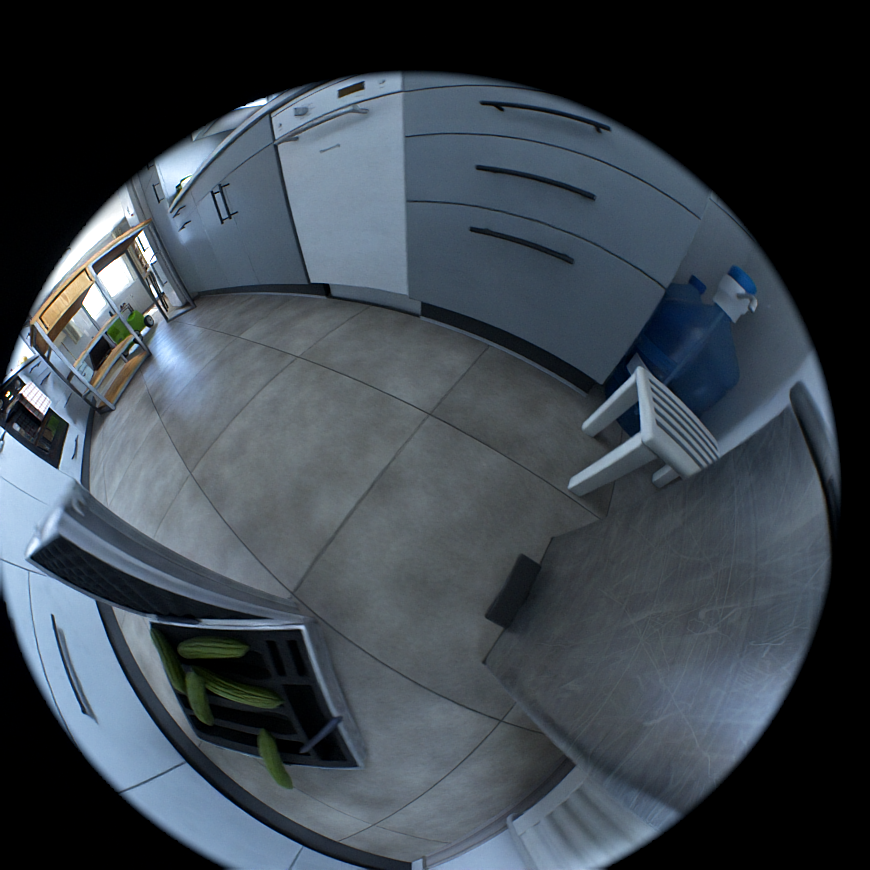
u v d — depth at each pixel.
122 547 0.064
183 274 0.758
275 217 0.346
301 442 0.485
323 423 0.501
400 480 0.452
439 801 0.205
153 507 0.431
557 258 0.255
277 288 0.773
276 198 0.268
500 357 0.580
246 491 0.446
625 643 0.115
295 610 0.268
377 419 0.502
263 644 0.262
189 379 0.613
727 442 0.236
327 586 0.384
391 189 0.240
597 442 0.487
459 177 0.174
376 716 0.299
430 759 0.260
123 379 0.657
